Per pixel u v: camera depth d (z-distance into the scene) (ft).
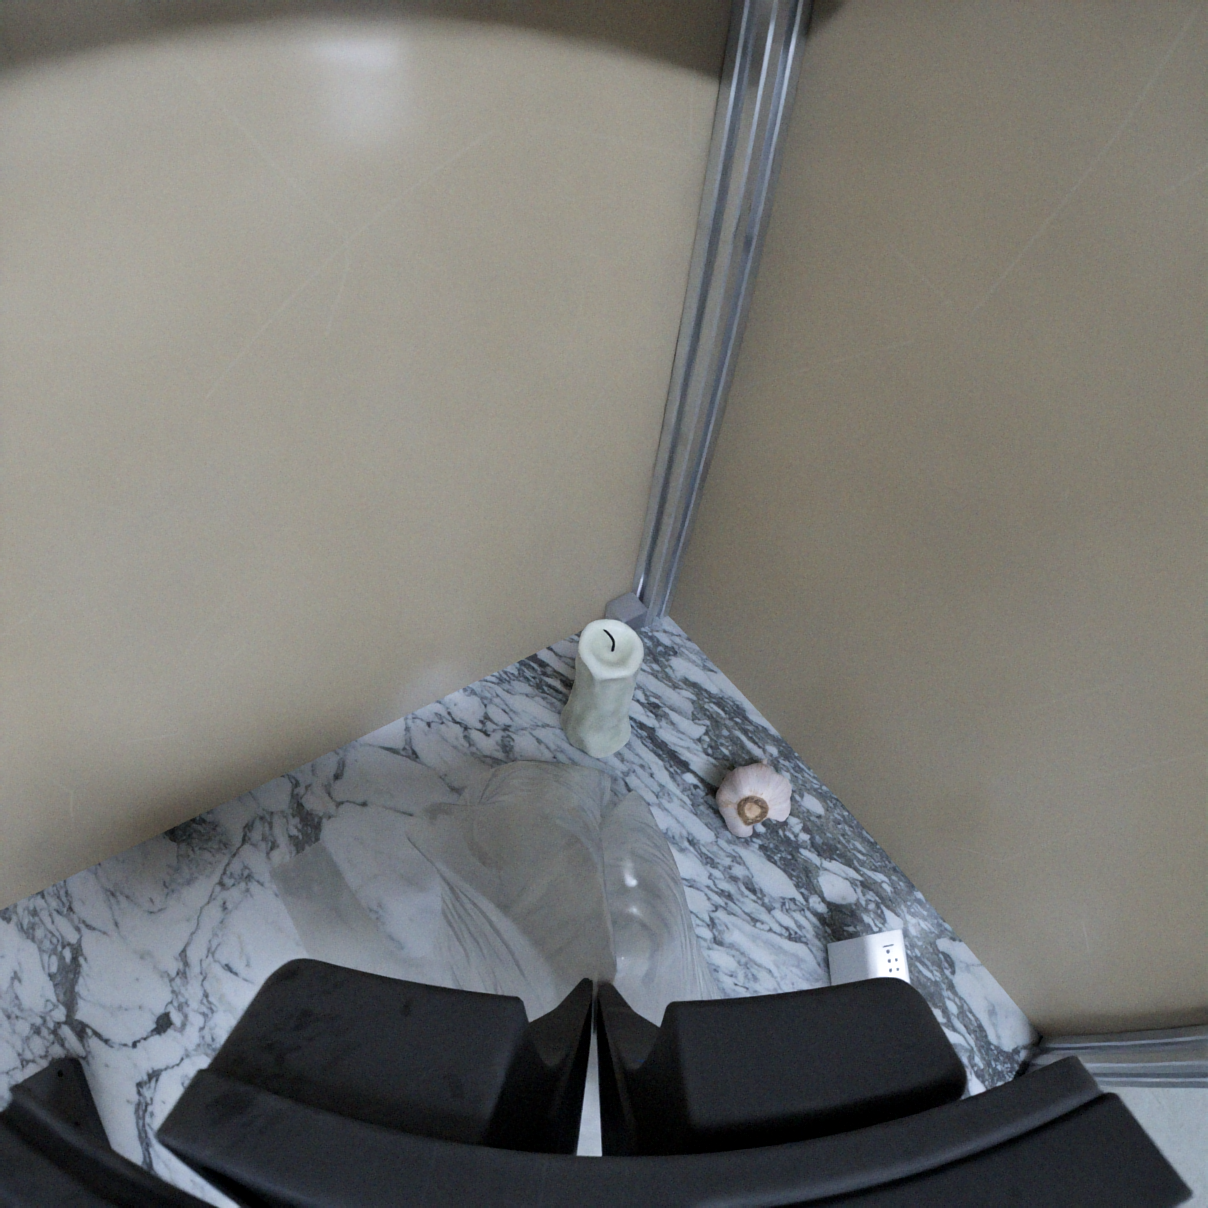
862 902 1.018
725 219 0.687
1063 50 0.207
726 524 1.195
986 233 0.434
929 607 0.798
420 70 0.355
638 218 0.678
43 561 0.450
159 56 0.194
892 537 0.815
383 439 0.729
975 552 0.679
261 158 0.342
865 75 0.413
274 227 0.412
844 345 0.725
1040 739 0.658
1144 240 0.270
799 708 1.224
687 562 1.394
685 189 0.671
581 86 0.459
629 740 1.295
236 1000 0.734
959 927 0.929
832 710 1.121
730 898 1.031
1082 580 0.526
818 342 0.765
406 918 0.941
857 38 0.379
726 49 0.474
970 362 0.555
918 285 0.561
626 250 0.717
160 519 0.558
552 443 0.952
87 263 0.293
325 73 0.305
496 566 1.106
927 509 0.730
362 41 0.296
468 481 0.896
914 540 0.777
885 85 0.404
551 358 0.807
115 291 0.336
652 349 0.917
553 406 0.888
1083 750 0.584
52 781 0.634
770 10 0.382
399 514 0.851
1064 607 0.565
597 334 0.821
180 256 0.363
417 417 0.739
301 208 0.414
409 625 1.062
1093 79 0.205
